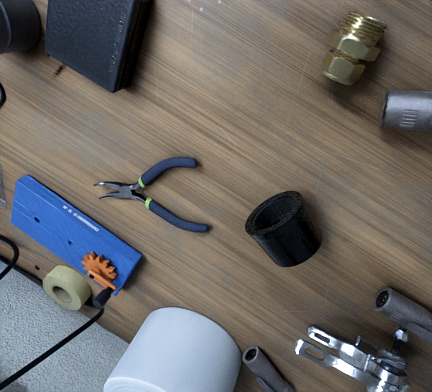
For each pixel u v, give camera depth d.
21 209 0.412
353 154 0.255
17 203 0.409
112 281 0.413
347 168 0.262
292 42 0.229
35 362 0.355
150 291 0.442
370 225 0.281
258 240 0.264
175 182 0.330
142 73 0.281
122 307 0.488
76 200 0.397
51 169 0.384
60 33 0.259
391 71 0.218
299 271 0.334
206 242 0.358
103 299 0.380
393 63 0.215
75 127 0.338
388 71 0.218
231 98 0.265
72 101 0.322
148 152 0.322
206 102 0.274
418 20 0.200
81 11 0.244
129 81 0.284
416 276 0.291
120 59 0.253
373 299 0.311
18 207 0.412
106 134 0.329
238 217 0.325
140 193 0.354
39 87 0.327
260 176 0.293
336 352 0.378
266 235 0.254
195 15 0.242
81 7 0.242
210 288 0.396
